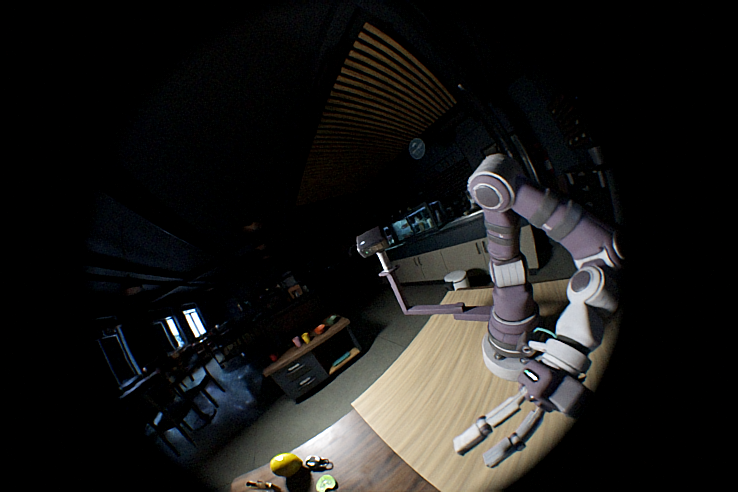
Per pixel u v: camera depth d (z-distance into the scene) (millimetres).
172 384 675
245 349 3025
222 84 536
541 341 147
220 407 1094
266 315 1822
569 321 51
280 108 1110
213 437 607
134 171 495
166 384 673
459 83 1035
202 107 600
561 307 196
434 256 2114
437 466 103
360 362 1443
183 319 3734
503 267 193
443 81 1222
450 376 281
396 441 183
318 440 234
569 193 1188
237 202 2275
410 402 267
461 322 442
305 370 1171
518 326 173
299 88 968
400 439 184
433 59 718
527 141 1480
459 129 2489
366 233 437
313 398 1111
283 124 1348
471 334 367
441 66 803
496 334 218
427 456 129
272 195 2766
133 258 1168
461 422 161
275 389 1374
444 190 3574
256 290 1789
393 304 2501
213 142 1003
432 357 376
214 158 1193
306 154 2126
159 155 629
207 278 4838
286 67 686
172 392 1464
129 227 811
